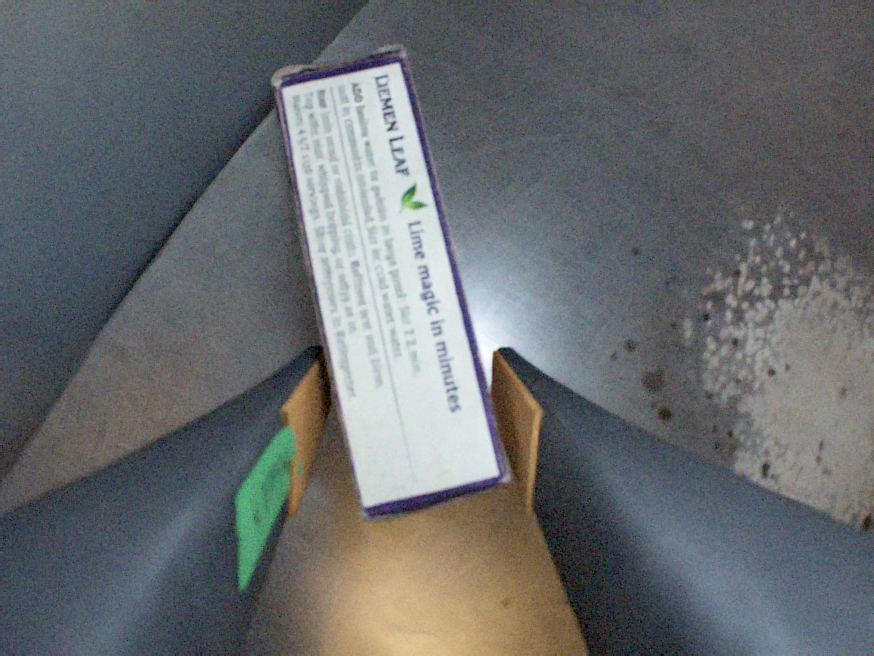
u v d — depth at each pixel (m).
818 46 0.185
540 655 0.150
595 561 0.051
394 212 0.093
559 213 0.170
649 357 0.164
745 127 0.177
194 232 0.164
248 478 0.055
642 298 0.167
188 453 0.054
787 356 0.166
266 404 0.071
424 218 0.093
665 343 0.165
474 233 0.168
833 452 0.161
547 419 0.072
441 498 0.087
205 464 0.051
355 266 0.091
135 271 0.290
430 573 0.152
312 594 0.150
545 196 0.170
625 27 0.181
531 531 0.155
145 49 0.201
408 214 0.093
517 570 0.153
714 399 0.163
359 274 0.091
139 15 0.187
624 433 0.062
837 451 0.161
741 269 0.169
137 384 0.157
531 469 0.076
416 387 0.088
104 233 0.248
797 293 0.169
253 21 0.248
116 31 0.182
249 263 0.164
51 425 0.154
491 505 0.156
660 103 0.177
